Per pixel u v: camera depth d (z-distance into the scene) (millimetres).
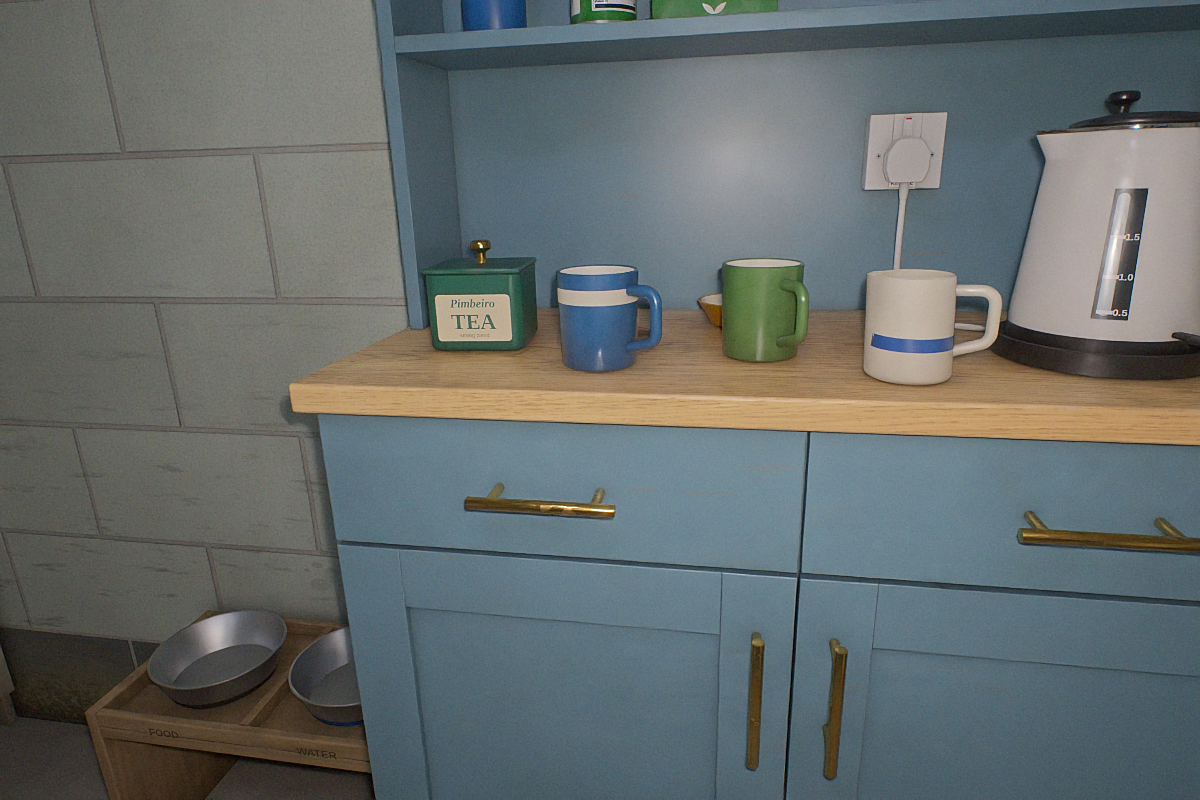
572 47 811
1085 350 640
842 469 632
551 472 685
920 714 700
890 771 726
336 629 1278
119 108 1082
